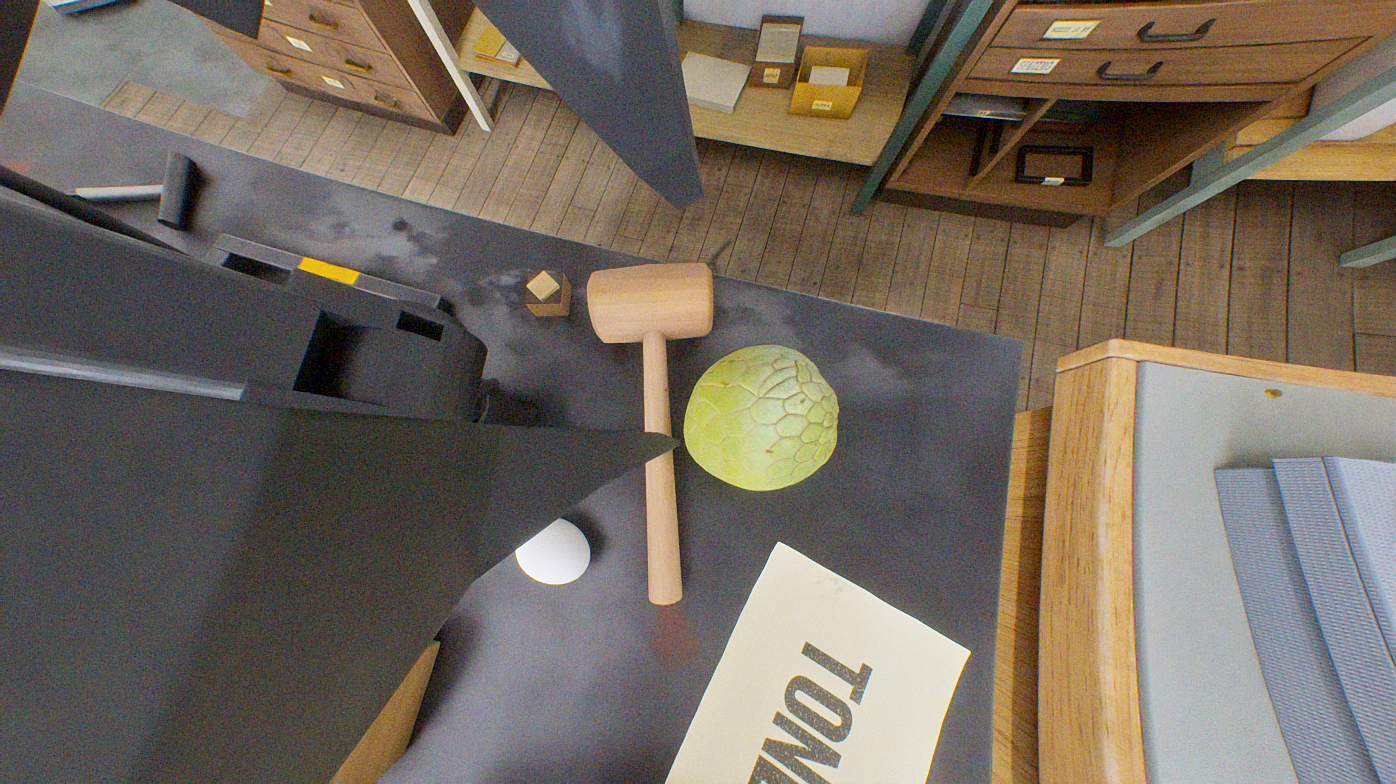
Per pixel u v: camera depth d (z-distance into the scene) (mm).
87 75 1691
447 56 1312
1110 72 901
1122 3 816
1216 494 230
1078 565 236
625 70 70
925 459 243
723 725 211
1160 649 212
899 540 232
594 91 74
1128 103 1240
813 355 267
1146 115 1165
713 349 273
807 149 1187
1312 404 240
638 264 295
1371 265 1187
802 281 1293
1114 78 886
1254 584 213
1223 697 207
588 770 211
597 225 1405
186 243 323
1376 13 795
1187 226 1254
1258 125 1051
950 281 1259
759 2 1300
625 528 243
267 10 1298
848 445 249
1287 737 201
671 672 220
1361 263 1175
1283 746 202
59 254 101
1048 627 243
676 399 264
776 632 222
